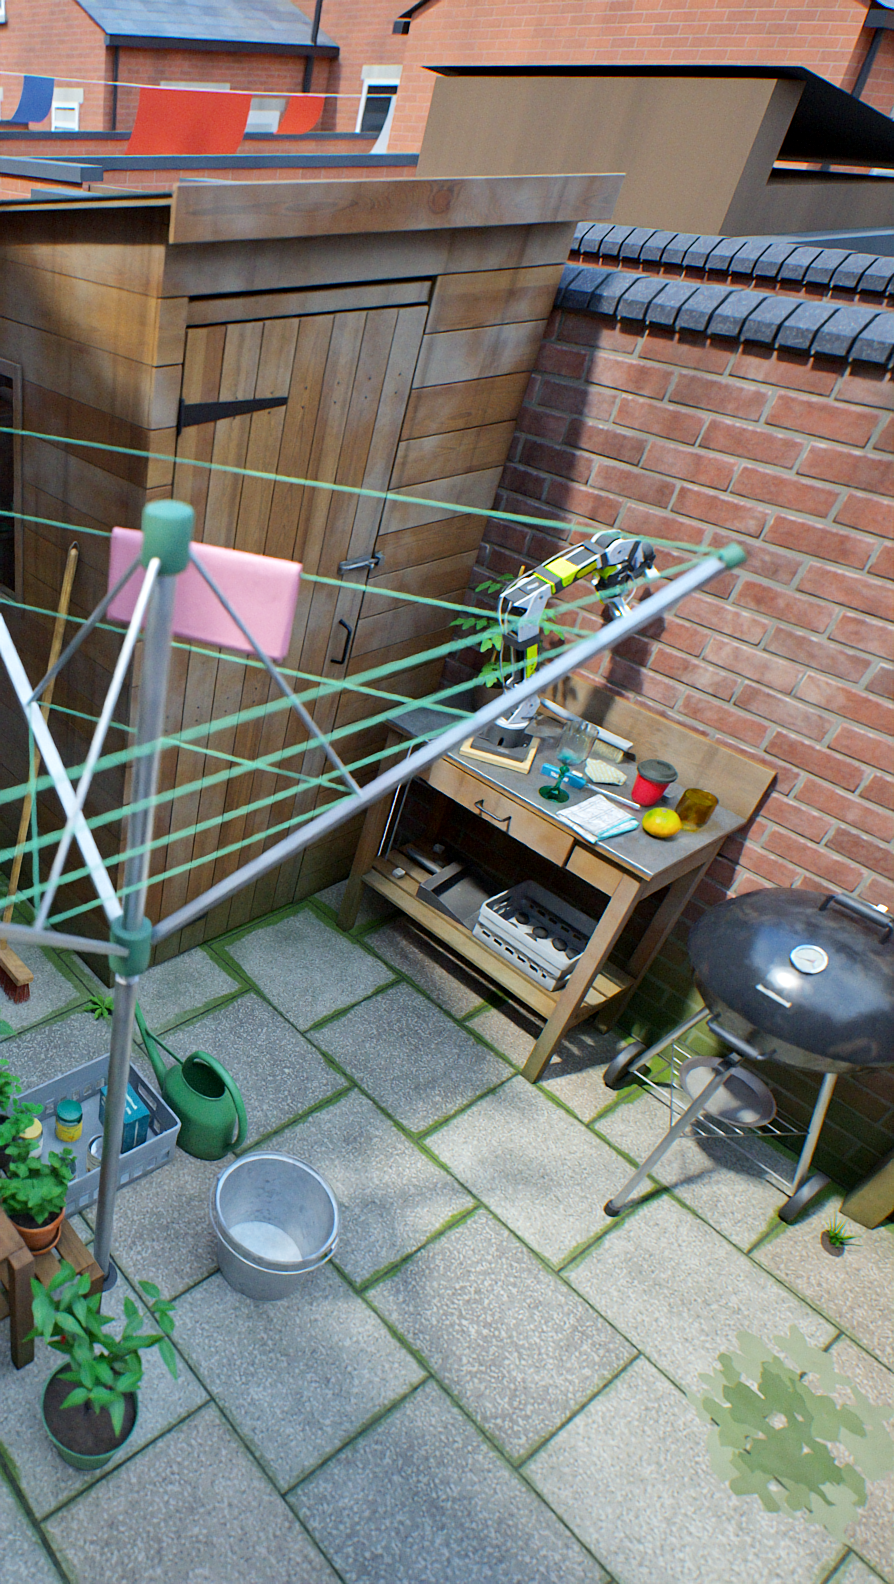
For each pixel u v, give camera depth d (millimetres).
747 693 2307
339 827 3217
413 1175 2517
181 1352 2153
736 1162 2562
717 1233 2399
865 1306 2259
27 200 1951
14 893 2870
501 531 2713
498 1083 2757
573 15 8144
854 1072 1957
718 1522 1908
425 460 2431
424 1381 2111
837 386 1970
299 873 3250
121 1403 1622
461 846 3227
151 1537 1871
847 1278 2313
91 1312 1755
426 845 3212
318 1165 2536
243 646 1480
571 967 2656
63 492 2284
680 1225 2414
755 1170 2544
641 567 2326
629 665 2531
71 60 13437
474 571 2831
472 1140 2604
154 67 13293
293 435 2149
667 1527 1900
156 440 1957
